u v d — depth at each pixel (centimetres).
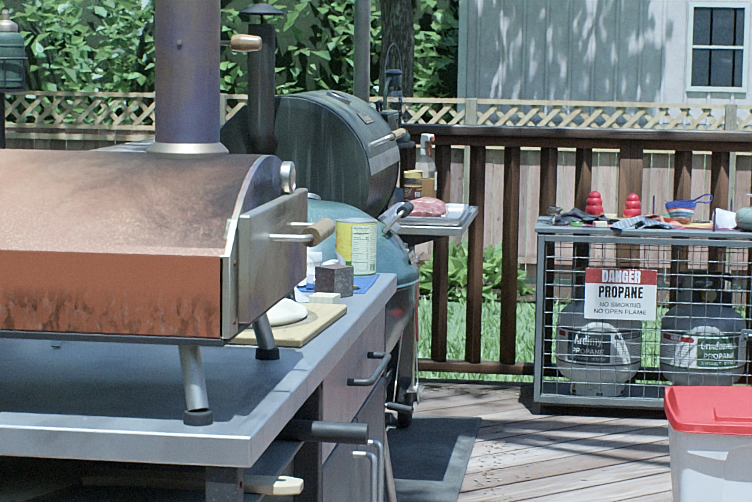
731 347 601.9
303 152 472.8
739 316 607.9
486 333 1120.7
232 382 209.1
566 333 611.0
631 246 641.6
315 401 236.6
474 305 652.6
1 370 214.2
